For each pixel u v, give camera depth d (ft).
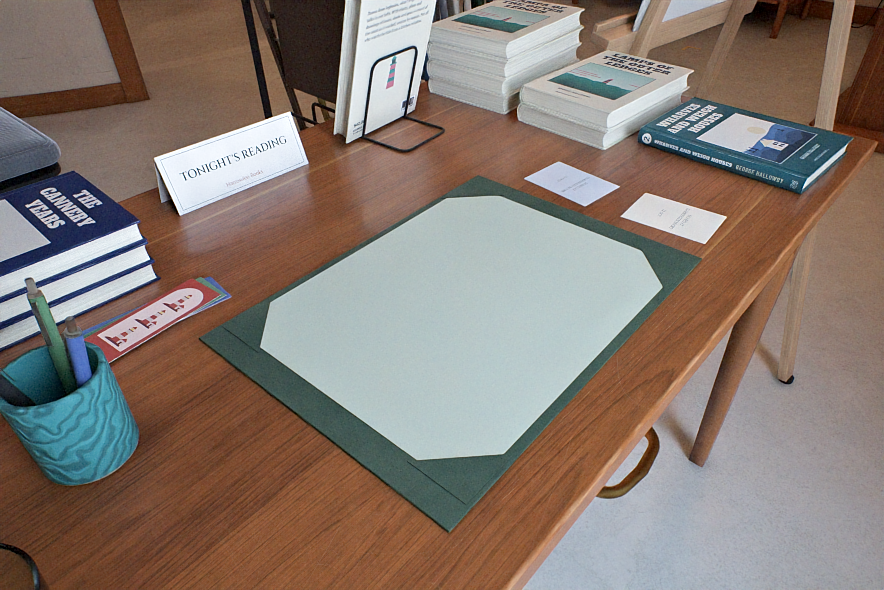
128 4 15.111
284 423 1.732
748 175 2.788
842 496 4.347
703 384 5.174
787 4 11.997
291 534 1.470
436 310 2.089
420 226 2.506
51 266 1.995
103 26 9.481
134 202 2.708
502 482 1.572
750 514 4.241
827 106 4.071
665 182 2.787
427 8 2.992
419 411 1.743
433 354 1.922
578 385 1.815
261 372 1.875
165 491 1.568
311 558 1.423
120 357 1.950
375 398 1.783
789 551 4.036
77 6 9.251
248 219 2.588
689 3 4.434
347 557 1.423
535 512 1.505
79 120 9.662
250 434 1.704
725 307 2.100
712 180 2.794
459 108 3.496
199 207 2.663
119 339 1.999
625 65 3.438
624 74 3.328
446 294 2.157
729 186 2.748
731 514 4.242
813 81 10.519
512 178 2.840
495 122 3.337
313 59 5.943
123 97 10.140
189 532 1.479
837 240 6.809
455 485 1.551
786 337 4.967
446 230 2.480
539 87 3.202
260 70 6.343
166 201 2.713
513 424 1.702
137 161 8.550
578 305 2.100
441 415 1.731
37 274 1.974
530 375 1.847
